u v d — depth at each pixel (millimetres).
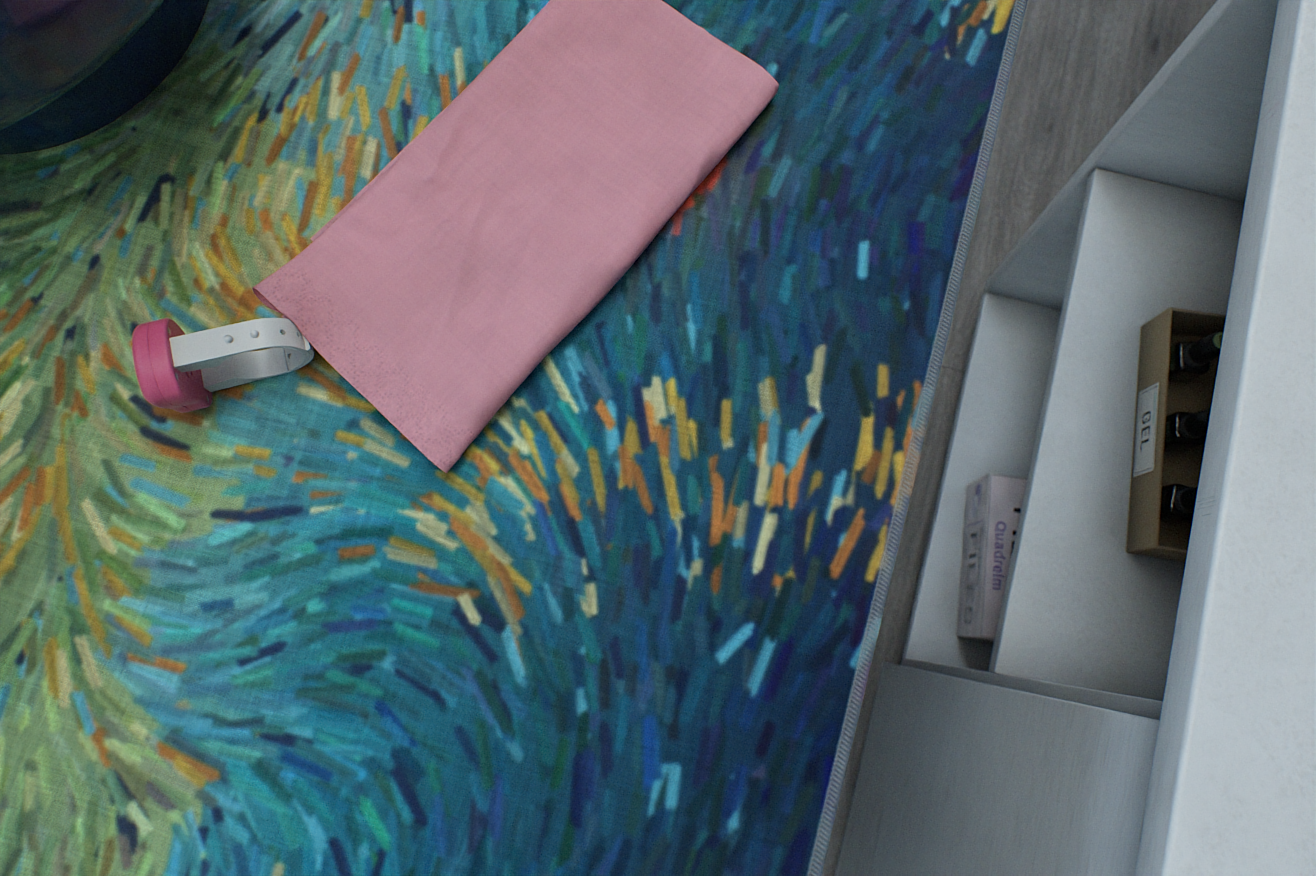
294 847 338
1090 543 759
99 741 348
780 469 360
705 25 403
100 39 311
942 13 400
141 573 361
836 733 339
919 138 388
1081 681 736
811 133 390
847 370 368
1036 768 544
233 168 397
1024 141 1290
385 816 339
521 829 336
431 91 401
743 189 386
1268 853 360
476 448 367
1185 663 385
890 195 383
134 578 361
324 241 370
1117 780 443
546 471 364
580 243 369
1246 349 404
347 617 355
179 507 366
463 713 345
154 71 397
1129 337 795
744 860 331
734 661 345
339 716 347
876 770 957
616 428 366
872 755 995
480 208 379
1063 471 772
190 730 348
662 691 344
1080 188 869
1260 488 390
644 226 370
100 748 348
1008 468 1096
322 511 364
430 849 336
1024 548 760
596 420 367
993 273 1126
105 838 341
